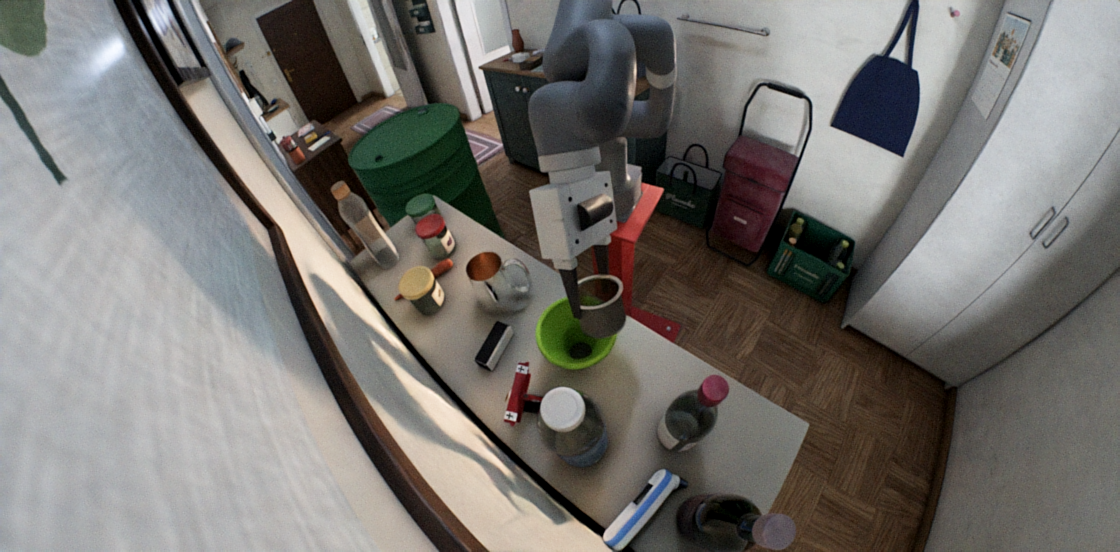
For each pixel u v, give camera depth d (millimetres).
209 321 75
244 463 50
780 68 1247
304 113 4059
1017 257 595
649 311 1687
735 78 1435
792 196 1643
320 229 793
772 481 435
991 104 522
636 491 464
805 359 1394
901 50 817
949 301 901
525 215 2256
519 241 2106
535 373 617
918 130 949
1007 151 499
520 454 522
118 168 53
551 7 1796
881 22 807
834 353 1381
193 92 233
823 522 924
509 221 2237
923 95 852
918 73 818
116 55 61
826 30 990
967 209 696
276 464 61
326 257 600
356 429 124
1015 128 446
